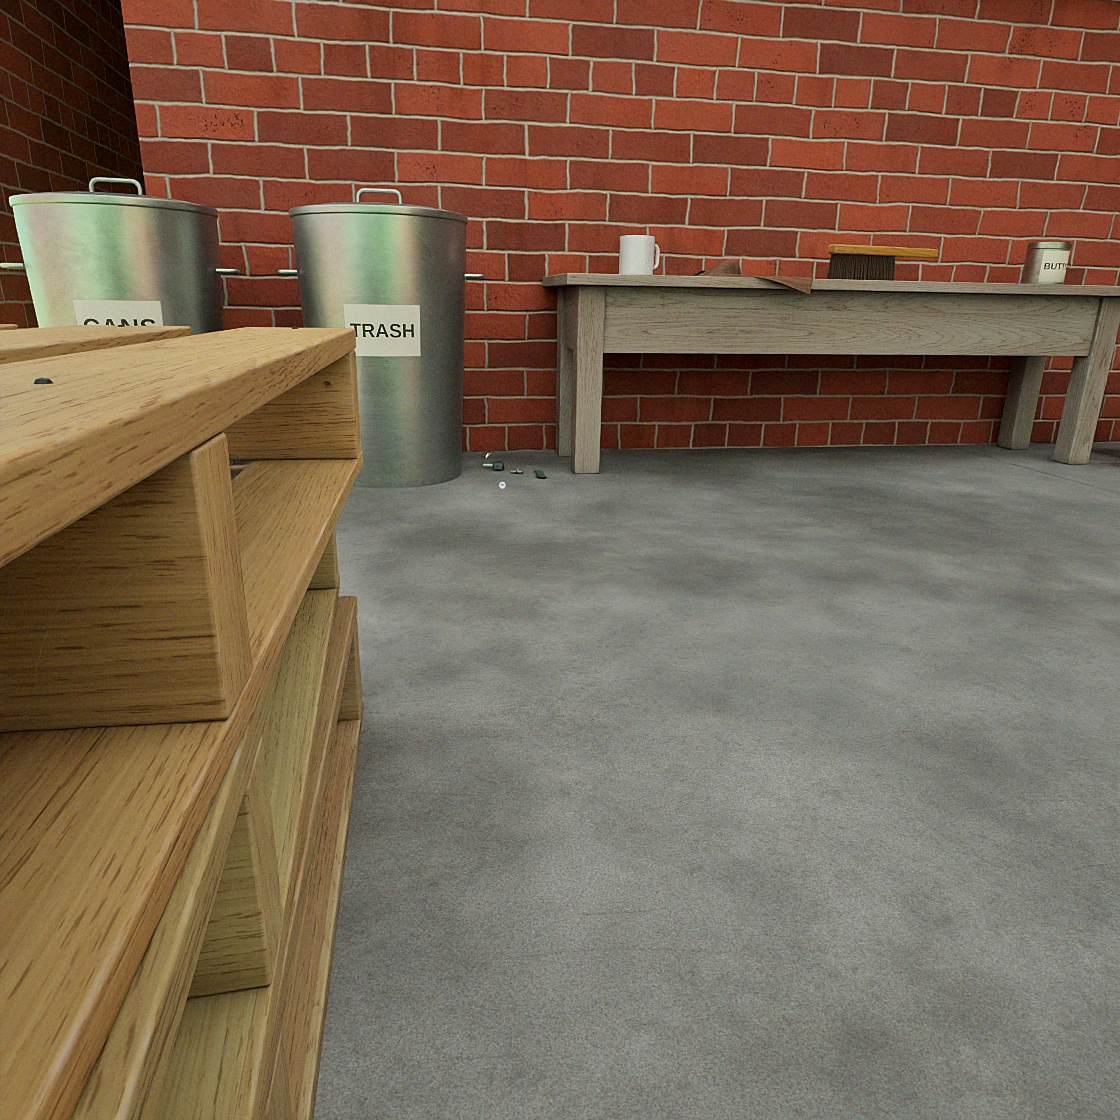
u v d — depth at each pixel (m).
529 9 1.910
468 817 0.652
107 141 2.876
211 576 0.256
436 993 0.486
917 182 2.194
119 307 1.556
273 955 0.325
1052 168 2.247
